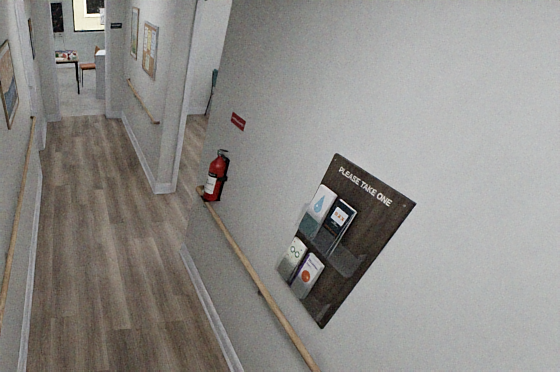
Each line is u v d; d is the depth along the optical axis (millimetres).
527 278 782
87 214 4040
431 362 1017
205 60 6177
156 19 3720
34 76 5096
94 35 10046
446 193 939
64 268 3302
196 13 3086
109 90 6364
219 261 2529
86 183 4643
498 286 837
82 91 8338
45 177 4809
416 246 1034
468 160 880
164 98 3650
